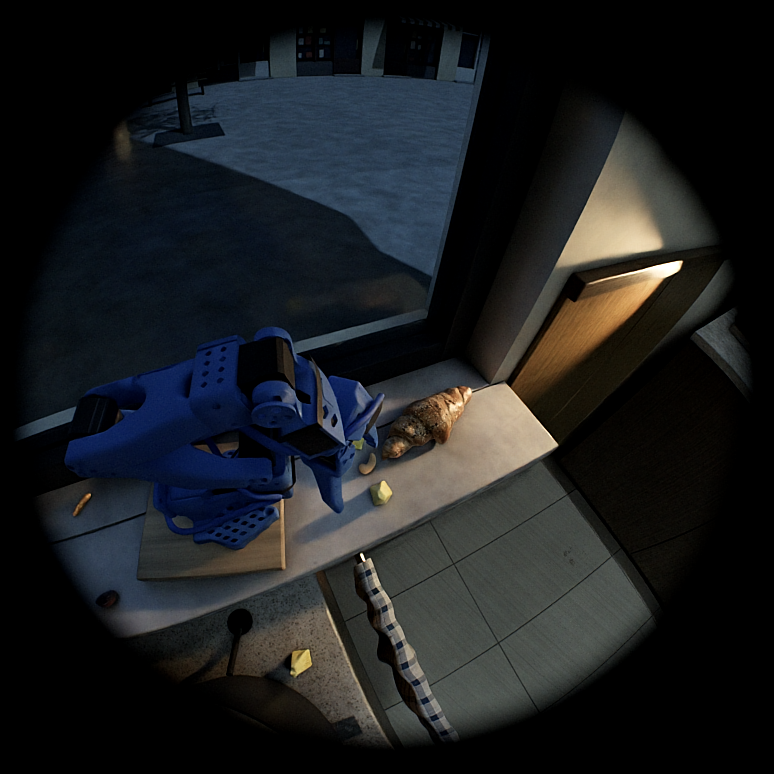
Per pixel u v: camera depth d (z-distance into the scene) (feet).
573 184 0.923
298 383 0.712
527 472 4.726
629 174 0.885
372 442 1.062
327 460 0.812
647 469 3.255
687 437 2.764
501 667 3.190
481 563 3.904
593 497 4.074
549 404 2.389
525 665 3.198
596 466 3.906
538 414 2.465
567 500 4.486
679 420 2.806
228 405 0.577
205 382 0.592
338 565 3.781
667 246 1.387
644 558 3.506
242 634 1.164
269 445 0.648
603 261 1.219
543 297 1.222
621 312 1.643
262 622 1.209
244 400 0.603
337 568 3.759
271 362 0.609
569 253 1.074
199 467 0.740
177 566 0.983
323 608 1.265
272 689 0.939
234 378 0.586
